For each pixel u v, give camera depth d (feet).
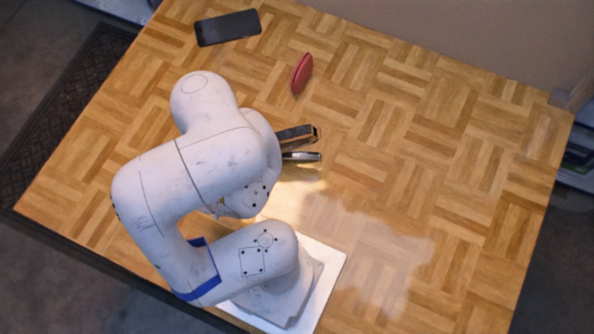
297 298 2.787
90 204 3.368
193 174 1.707
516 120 3.474
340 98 3.602
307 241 3.161
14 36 7.048
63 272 5.707
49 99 6.602
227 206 2.519
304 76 3.541
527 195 3.261
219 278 2.152
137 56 3.822
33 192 3.421
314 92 3.631
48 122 6.462
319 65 3.719
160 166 1.704
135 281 5.608
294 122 3.543
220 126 1.765
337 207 3.285
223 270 2.185
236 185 1.788
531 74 3.468
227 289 2.202
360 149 3.440
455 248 3.147
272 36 3.840
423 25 3.535
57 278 5.683
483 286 3.050
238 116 1.809
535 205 3.233
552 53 3.221
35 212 3.363
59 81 6.693
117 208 1.731
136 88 3.710
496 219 3.208
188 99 1.866
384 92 3.606
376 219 3.242
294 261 2.328
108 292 5.596
